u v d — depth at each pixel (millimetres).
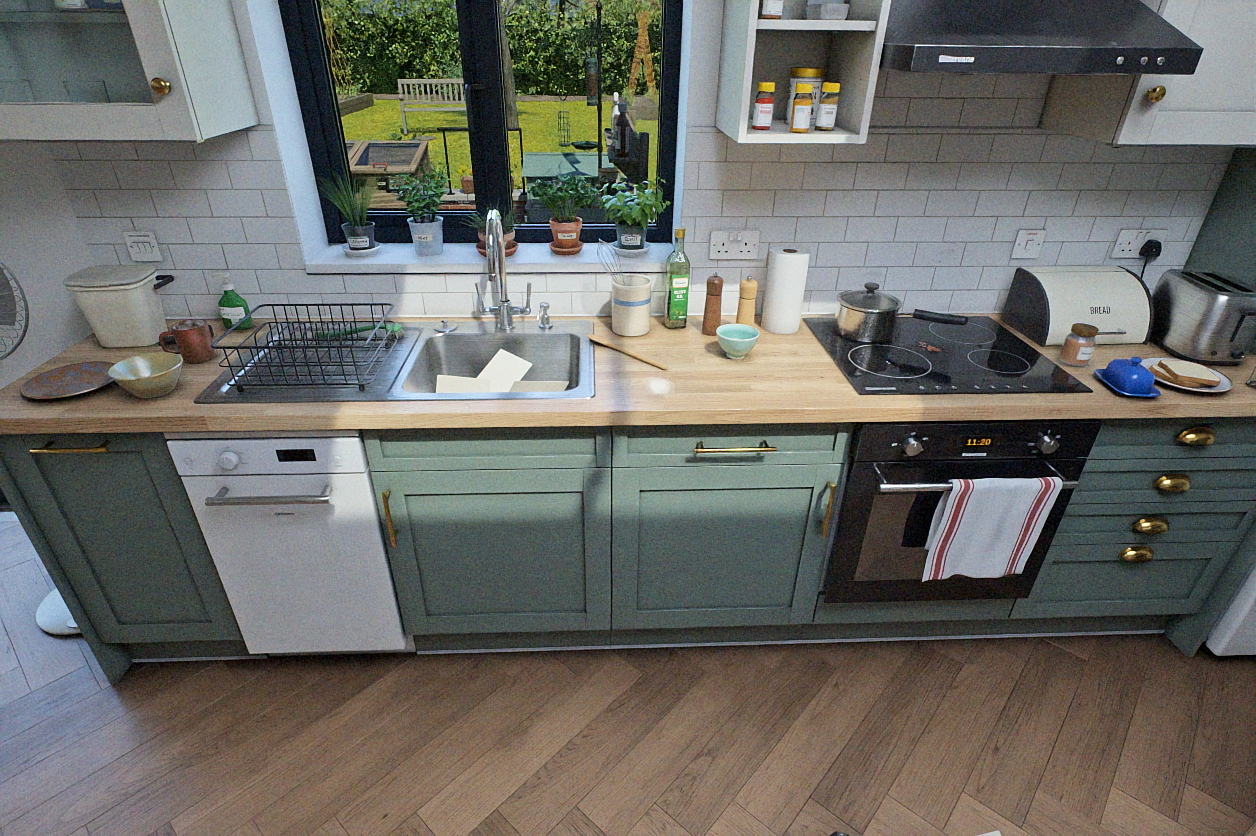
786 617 2000
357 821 1654
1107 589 2012
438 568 1855
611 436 1704
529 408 1580
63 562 1776
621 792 1723
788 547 1873
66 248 1937
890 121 1855
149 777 1746
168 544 1772
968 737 1868
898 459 1678
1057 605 2026
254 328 1984
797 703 1957
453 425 1575
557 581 1898
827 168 1910
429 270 1996
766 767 1786
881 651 2125
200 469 1630
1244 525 1897
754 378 1729
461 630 1967
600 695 1974
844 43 1648
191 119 1487
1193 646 2093
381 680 2012
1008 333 1991
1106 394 1671
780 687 2005
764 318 2003
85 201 1867
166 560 1799
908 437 1646
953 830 1649
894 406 1606
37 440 1591
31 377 1695
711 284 1895
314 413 1550
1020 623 2152
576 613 1954
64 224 1903
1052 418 1639
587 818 1666
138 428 1542
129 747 1818
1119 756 1823
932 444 1660
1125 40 1367
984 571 1796
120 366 1618
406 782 1741
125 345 1854
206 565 1803
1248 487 1838
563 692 1982
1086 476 1794
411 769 1772
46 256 1945
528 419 1576
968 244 2040
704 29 1732
